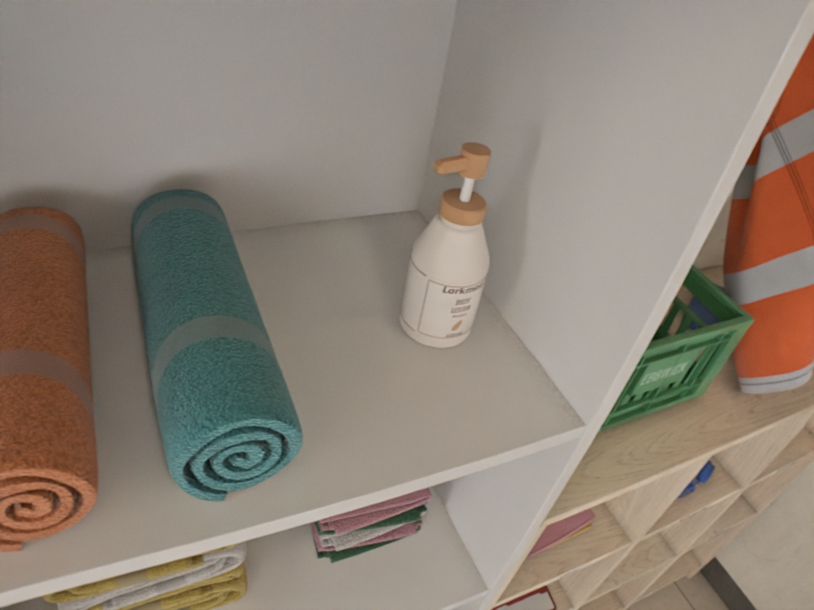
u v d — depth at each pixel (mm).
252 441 391
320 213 710
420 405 517
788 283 783
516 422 517
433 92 660
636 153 419
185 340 416
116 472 423
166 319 435
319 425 486
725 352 813
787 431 1031
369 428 491
